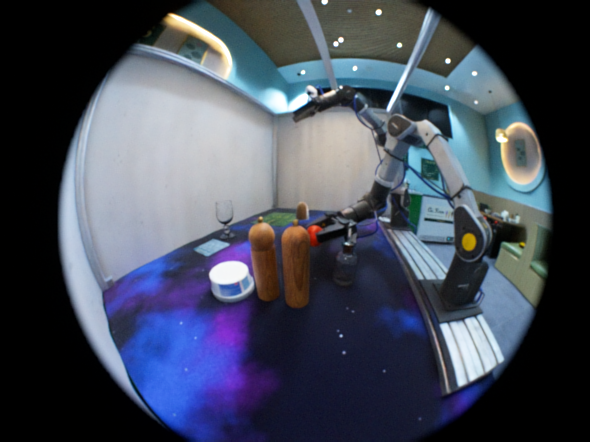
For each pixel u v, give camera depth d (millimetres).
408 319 206
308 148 1090
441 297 182
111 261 175
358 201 460
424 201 2045
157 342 112
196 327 181
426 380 78
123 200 226
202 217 593
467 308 131
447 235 2013
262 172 1050
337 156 1045
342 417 65
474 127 1529
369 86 2215
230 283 261
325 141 1036
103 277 124
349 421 57
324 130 1013
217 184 665
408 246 433
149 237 337
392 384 96
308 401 93
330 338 197
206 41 527
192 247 490
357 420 56
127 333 82
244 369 131
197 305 233
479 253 115
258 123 893
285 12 566
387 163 345
